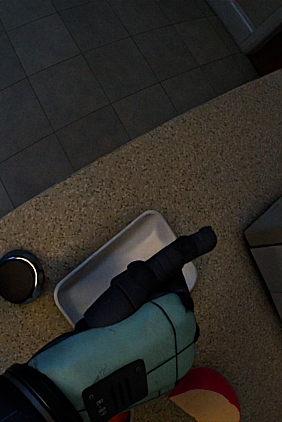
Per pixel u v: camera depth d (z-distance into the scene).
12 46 1.275
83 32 1.417
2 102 1.231
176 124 0.457
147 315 0.169
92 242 0.389
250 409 0.437
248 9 1.575
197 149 0.463
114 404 0.153
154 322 0.168
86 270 0.371
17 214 0.360
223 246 0.456
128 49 1.492
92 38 1.430
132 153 0.425
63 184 0.386
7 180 1.203
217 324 0.435
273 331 0.471
